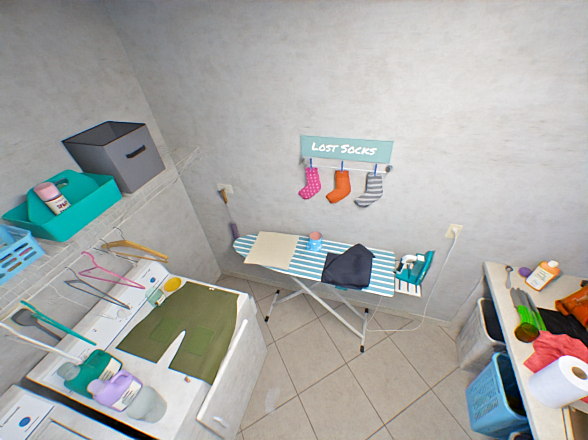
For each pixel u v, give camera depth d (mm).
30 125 1118
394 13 1014
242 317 1553
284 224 2017
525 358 1211
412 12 997
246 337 1569
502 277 1554
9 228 1007
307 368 2054
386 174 1476
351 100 1272
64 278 1339
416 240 1724
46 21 1117
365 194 1544
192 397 1168
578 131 1082
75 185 1182
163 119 1701
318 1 1061
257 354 1810
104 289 1560
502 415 1392
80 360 981
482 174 1315
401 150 1360
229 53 1301
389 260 1744
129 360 1309
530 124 1116
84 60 1277
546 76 1001
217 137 1665
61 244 1302
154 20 1307
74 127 1279
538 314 1349
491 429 1577
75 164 1308
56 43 1161
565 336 1261
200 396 1223
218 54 1321
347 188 1551
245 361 1612
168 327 1424
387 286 1590
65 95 1223
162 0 1235
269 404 1885
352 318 2351
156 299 1578
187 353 1314
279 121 1461
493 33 967
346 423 1774
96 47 1319
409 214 1606
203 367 1252
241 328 1511
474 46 1007
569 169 1183
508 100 1085
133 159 1304
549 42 938
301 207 1844
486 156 1254
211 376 1238
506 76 1036
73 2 1198
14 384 1099
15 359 1191
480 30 972
